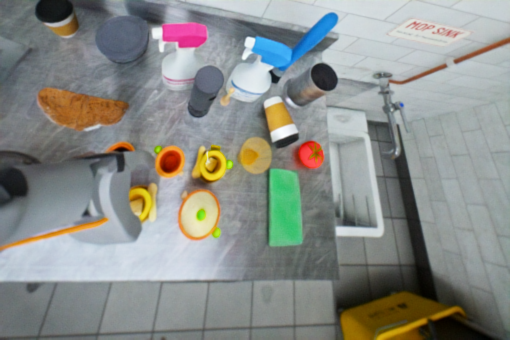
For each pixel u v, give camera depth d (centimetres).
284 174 57.8
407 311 105.6
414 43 75.7
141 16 67.6
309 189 59.3
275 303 115.1
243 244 51.1
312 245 54.1
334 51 83.4
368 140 134.1
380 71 95.1
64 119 52.5
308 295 119.5
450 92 109.7
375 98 123.4
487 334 90.9
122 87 59.5
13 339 91.8
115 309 101.7
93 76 59.1
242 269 49.2
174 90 62.3
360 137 135.5
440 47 76.8
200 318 106.6
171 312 105.3
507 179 107.3
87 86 57.7
